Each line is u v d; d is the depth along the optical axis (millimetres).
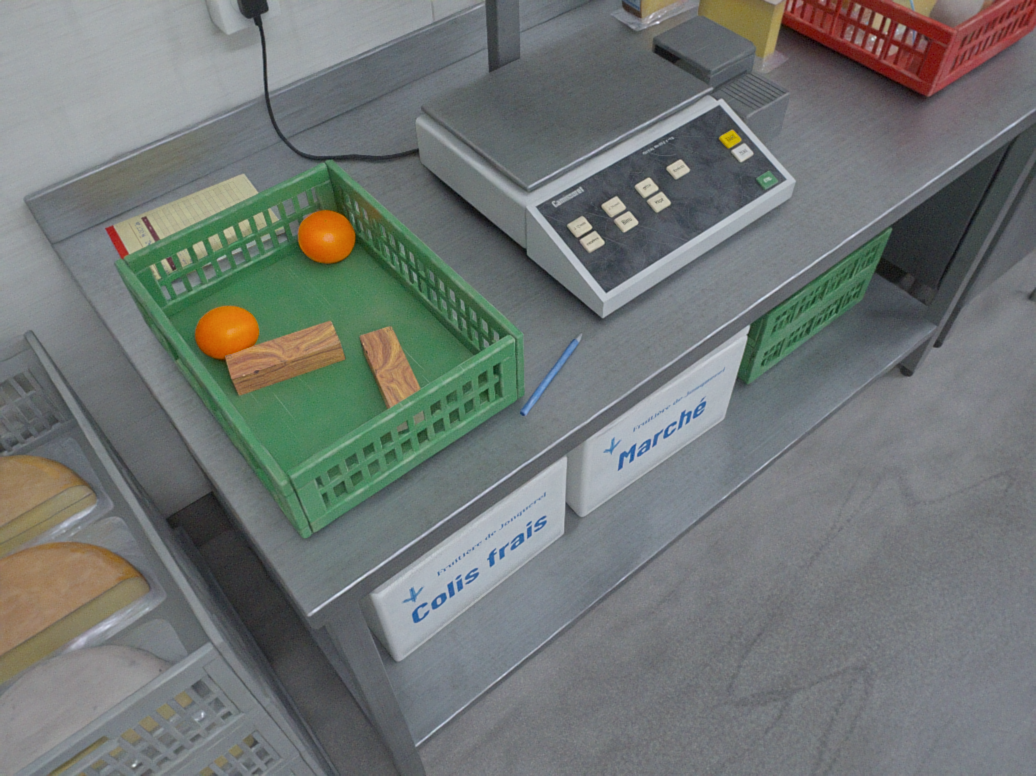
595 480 1599
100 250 1192
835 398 1848
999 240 1888
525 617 1560
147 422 1563
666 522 1673
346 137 1340
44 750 973
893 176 1250
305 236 1102
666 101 1183
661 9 1532
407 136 1337
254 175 1287
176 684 925
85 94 1135
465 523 950
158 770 1026
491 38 1236
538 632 1541
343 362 1038
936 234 2004
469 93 1206
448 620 1541
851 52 1415
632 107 1176
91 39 1098
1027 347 2182
